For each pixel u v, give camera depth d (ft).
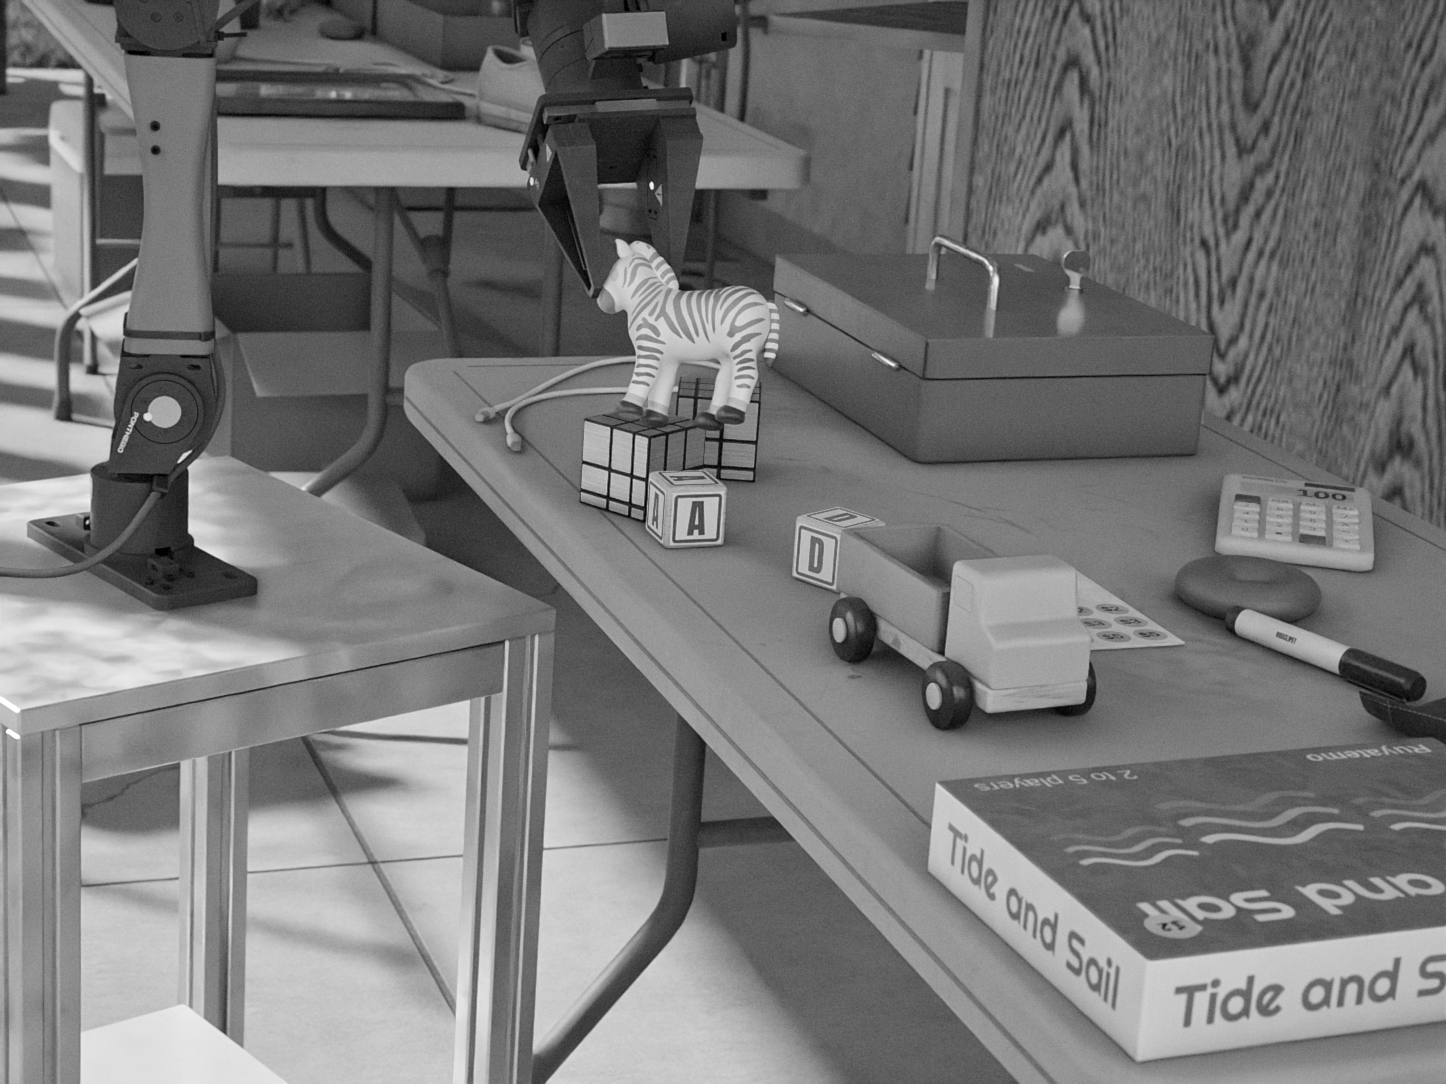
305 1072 8.355
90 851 9.822
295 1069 8.369
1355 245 8.667
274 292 15.242
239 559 6.060
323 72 11.613
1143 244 9.101
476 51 12.564
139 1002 8.726
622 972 6.984
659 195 5.656
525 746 5.956
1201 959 3.503
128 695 5.236
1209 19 8.805
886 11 10.298
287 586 5.899
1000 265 7.166
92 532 5.909
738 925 9.581
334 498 12.945
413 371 6.897
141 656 5.415
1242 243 8.892
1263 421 8.974
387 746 10.995
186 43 5.555
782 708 4.697
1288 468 6.525
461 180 10.336
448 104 10.999
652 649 5.122
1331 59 8.592
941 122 18.050
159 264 5.694
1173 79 8.920
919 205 18.421
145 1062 6.653
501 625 5.794
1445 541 5.998
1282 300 8.850
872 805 4.300
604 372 7.007
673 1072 8.511
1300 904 3.673
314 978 8.969
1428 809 4.041
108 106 17.006
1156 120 8.984
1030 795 3.987
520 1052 6.161
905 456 6.394
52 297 18.513
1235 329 8.967
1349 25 8.536
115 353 13.944
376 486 13.190
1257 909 3.648
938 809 4.015
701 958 9.306
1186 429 6.538
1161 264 9.077
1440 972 3.662
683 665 4.957
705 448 6.055
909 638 4.809
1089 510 6.048
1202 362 6.498
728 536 5.669
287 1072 8.348
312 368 13.615
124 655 5.414
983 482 6.216
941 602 4.688
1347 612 5.448
